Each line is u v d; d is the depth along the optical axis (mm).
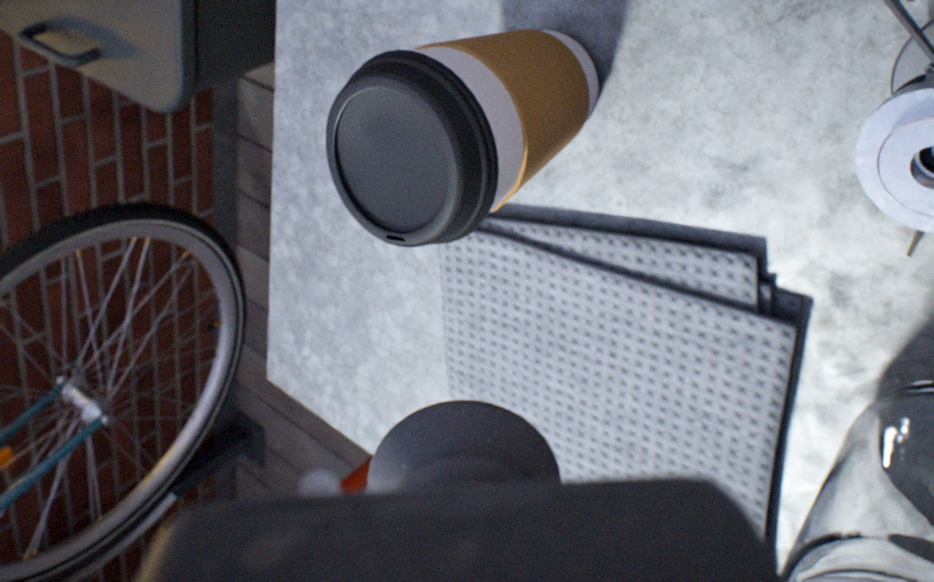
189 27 936
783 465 333
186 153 1856
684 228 331
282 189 485
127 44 997
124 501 1573
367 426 499
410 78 260
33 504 1856
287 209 488
